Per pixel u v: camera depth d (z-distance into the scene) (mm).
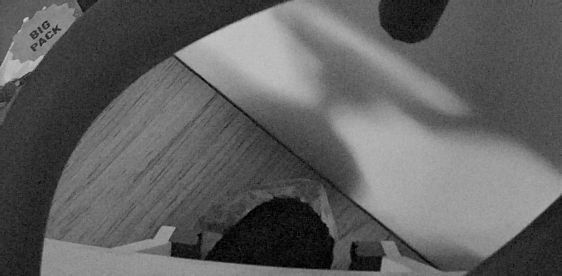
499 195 182
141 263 137
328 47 211
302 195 269
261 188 291
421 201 250
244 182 358
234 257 164
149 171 373
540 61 119
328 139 290
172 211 358
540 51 117
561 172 139
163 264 136
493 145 163
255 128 373
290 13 216
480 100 153
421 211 259
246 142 370
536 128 138
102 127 393
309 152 336
